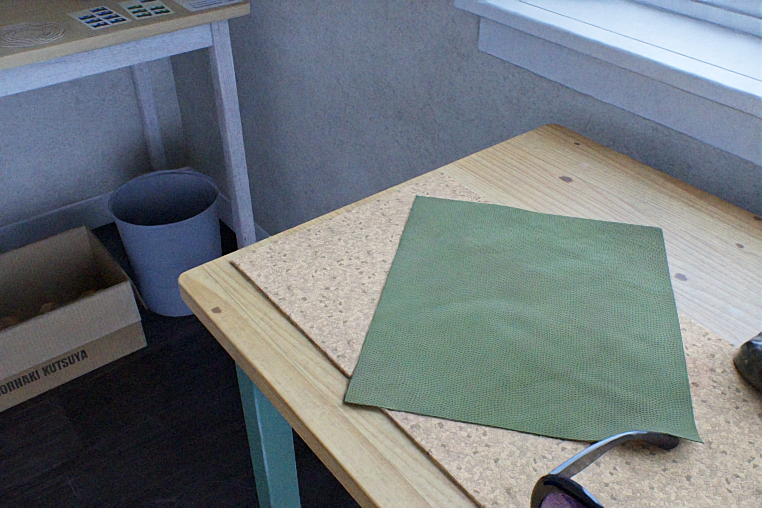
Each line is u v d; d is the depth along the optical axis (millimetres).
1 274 1685
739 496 446
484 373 529
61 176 1979
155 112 1966
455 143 1153
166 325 1765
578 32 842
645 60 780
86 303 1539
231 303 600
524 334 563
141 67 1881
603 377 526
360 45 1261
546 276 623
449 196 731
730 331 573
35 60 1188
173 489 1386
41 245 1713
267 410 695
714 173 808
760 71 747
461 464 465
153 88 2025
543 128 862
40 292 1771
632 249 660
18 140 1861
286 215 1781
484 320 576
